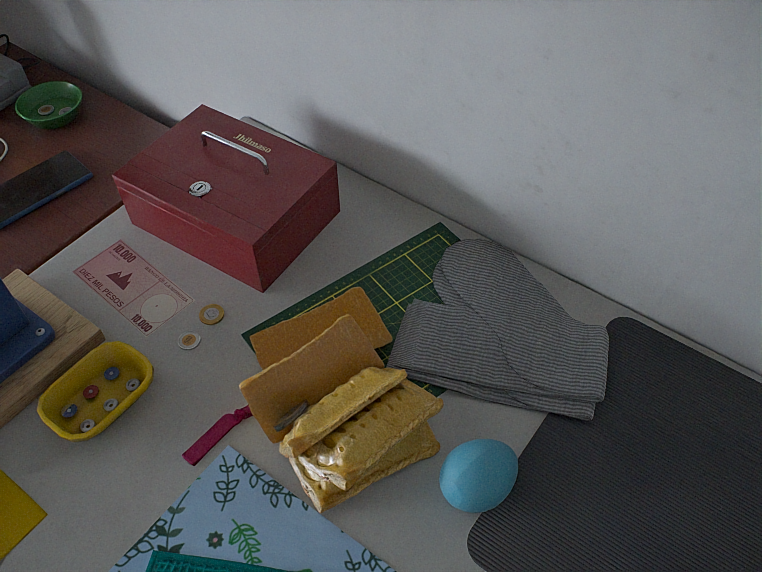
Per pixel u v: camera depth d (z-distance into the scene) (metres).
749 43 0.515
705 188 0.615
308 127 0.910
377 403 0.641
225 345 0.739
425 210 0.858
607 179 0.673
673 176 0.627
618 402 0.689
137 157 0.806
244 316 0.762
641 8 0.547
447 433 0.673
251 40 0.866
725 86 0.547
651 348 0.728
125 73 1.112
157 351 0.735
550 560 0.597
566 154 0.684
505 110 0.694
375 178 0.893
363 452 0.610
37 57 1.209
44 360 0.706
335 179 0.813
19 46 1.288
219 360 0.728
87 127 1.090
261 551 0.605
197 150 0.812
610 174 0.667
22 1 1.167
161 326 0.755
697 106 0.571
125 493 0.640
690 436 0.666
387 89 0.776
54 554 0.607
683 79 0.563
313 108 0.878
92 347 0.733
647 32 0.557
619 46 0.578
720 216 0.624
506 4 0.617
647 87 0.587
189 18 0.915
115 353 0.714
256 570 0.593
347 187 0.885
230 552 0.605
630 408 0.685
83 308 0.771
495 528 0.614
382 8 0.706
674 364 0.715
